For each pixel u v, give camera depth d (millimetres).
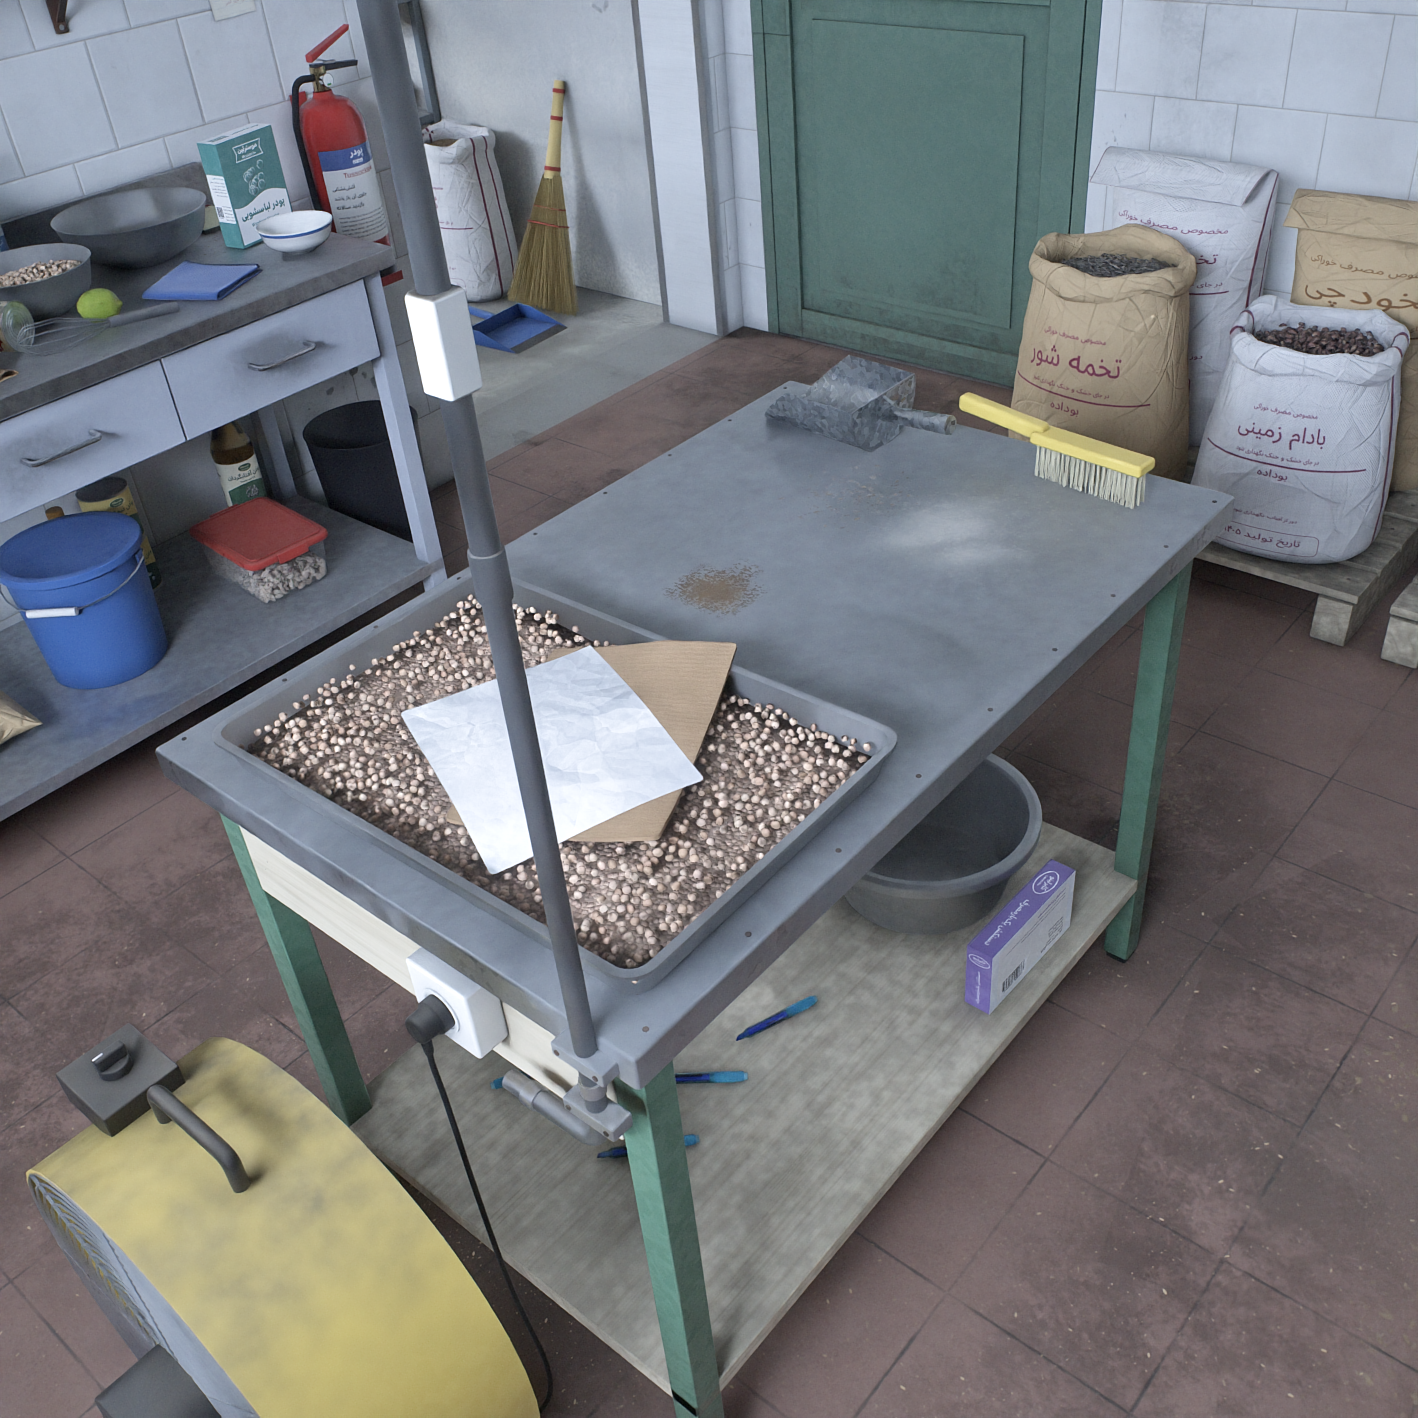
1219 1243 1806
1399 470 3034
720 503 1827
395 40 682
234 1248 1198
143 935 2422
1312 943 2201
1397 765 2523
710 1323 1452
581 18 4258
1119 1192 1876
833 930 2048
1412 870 2311
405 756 1414
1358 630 2866
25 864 2600
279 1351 1168
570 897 1234
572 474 3709
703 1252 1647
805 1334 1751
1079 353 2929
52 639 2615
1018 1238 1834
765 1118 1792
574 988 1077
